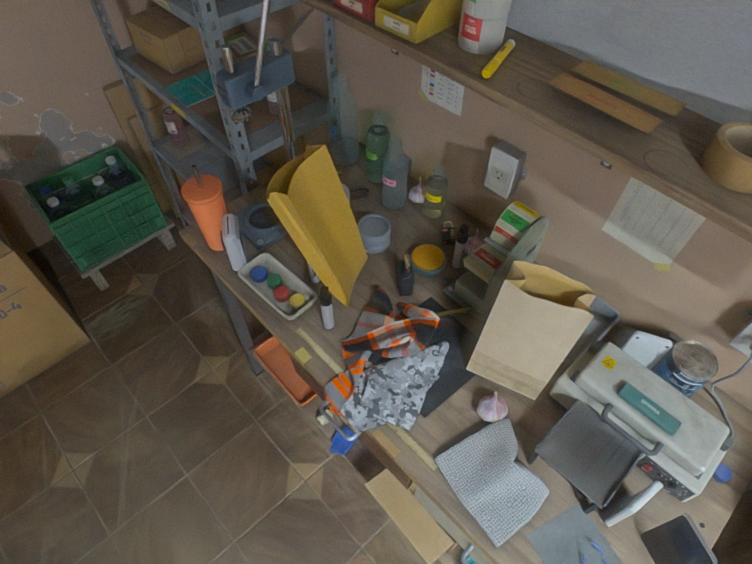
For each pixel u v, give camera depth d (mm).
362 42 1267
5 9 1595
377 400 987
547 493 879
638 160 696
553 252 1183
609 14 787
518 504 862
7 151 1859
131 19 1573
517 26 921
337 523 1596
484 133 1135
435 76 1145
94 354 1965
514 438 924
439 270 1184
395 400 984
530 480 871
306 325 1107
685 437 832
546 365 906
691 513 868
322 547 1553
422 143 1317
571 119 754
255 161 1911
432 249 1211
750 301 878
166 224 2185
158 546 1548
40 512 1603
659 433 838
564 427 892
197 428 1785
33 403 1836
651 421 850
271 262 1199
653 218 932
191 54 1594
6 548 1535
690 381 918
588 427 892
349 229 1089
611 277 1092
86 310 2093
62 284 2176
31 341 1791
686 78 756
